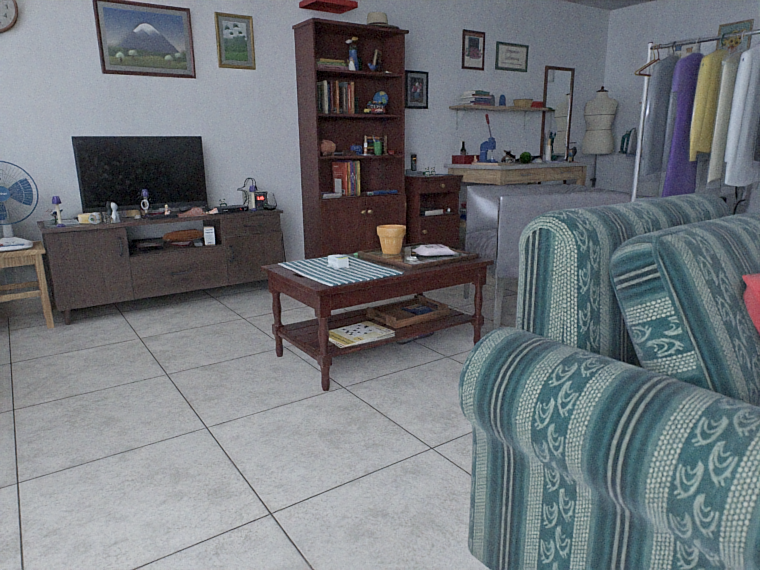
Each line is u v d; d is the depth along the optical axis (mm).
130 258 3143
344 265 2396
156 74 3411
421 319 2584
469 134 5000
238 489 1583
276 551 1339
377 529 1411
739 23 4783
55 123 3182
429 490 1568
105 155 3148
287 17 3826
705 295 965
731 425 752
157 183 3339
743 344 975
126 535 1400
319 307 2098
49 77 3121
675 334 953
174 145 3349
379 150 4185
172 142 3339
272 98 3885
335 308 2145
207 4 3515
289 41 3869
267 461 1722
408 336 2412
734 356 953
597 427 860
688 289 957
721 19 4909
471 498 1199
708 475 731
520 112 5312
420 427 1918
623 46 5694
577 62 5630
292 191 4120
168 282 3293
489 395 1030
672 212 1242
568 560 999
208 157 3717
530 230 1096
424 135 4712
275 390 2222
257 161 3917
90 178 3129
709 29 5002
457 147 4951
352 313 2730
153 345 2743
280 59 3859
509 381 1003
